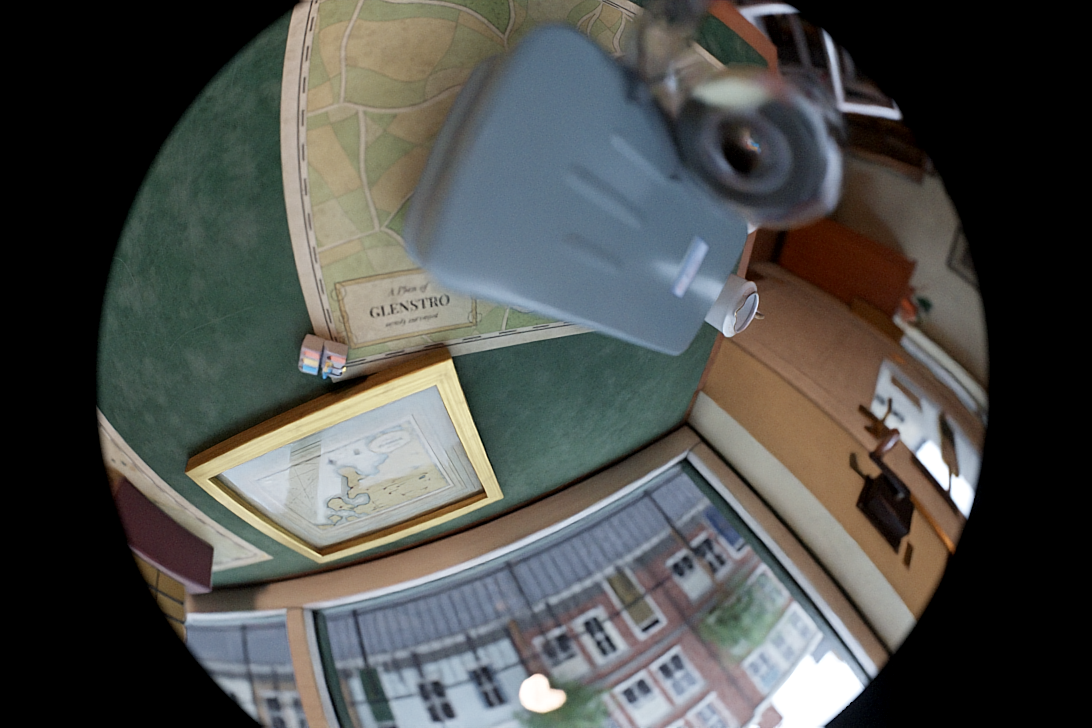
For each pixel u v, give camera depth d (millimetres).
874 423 469
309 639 268
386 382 223
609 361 373
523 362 306
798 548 380
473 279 101
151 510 118
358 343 209
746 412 538
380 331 214
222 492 178
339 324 192
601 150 89
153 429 114
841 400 554
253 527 242
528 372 318
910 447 382
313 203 134
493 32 107
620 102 78
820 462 414
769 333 821
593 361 358
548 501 523
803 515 384
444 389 255
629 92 76
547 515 500
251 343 157
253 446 180
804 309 1064
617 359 378
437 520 378
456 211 83
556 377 344
